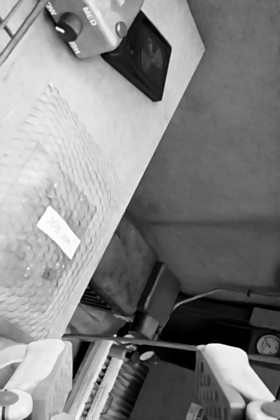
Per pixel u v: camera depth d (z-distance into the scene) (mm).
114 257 916
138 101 528
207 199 965
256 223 961
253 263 1119
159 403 1443
